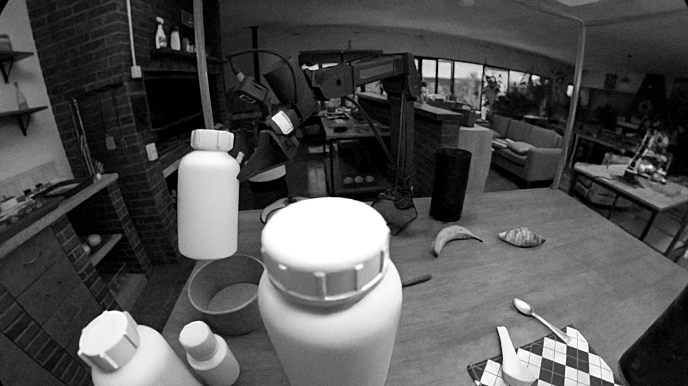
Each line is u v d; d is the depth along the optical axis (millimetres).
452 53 5854
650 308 306
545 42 4296
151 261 1792
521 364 282
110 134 1301
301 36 5248
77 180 1140
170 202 1815
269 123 379
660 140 1179
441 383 293
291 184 3337
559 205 753
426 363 327
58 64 999
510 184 3194
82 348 143
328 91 432
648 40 2230
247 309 360
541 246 556
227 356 279
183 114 2761
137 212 1585
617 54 3453
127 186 1485
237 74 339
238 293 457
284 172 1478
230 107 4728
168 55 1572
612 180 1366
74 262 919
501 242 591
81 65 1054
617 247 499
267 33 5066
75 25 932
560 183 3215
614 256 469
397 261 556
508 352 310
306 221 206
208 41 2514
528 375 256
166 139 2789
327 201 238
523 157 2977
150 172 1536
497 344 336
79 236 1340
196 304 366
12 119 824
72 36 955
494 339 346
